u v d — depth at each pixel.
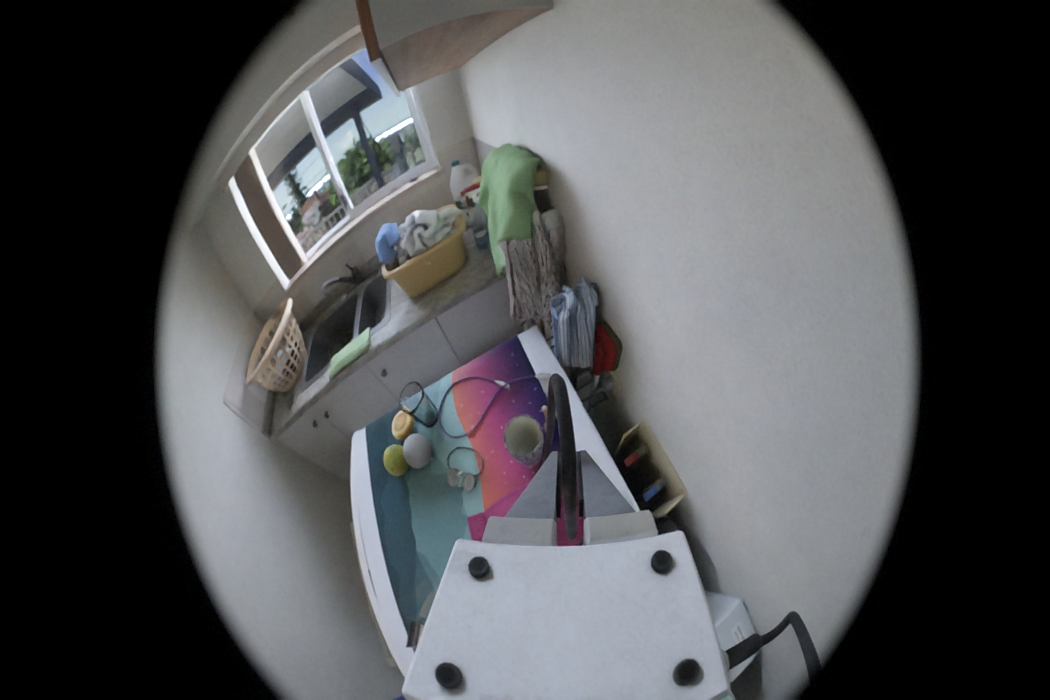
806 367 0.144
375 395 1.055
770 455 0.218
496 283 1.024
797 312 0.143
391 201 1.016
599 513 0.083
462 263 0.995
